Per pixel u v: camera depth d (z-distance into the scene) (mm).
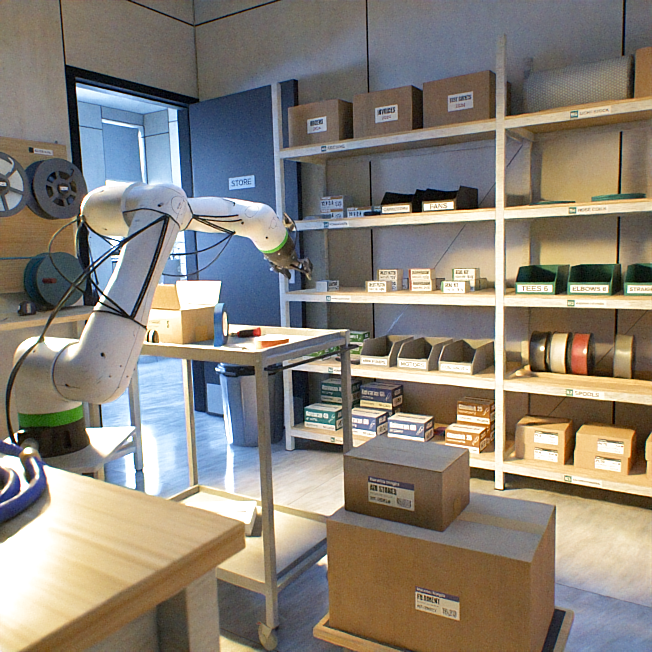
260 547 1948
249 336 2074
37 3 3177
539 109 2685
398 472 1564
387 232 3508
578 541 2335
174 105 4043
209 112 3959
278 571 1750
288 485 2984
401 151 3372
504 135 2644
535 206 2607
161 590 488
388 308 3564
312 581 2114
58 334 3353
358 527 1570
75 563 500
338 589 1623
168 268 6164
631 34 2740
